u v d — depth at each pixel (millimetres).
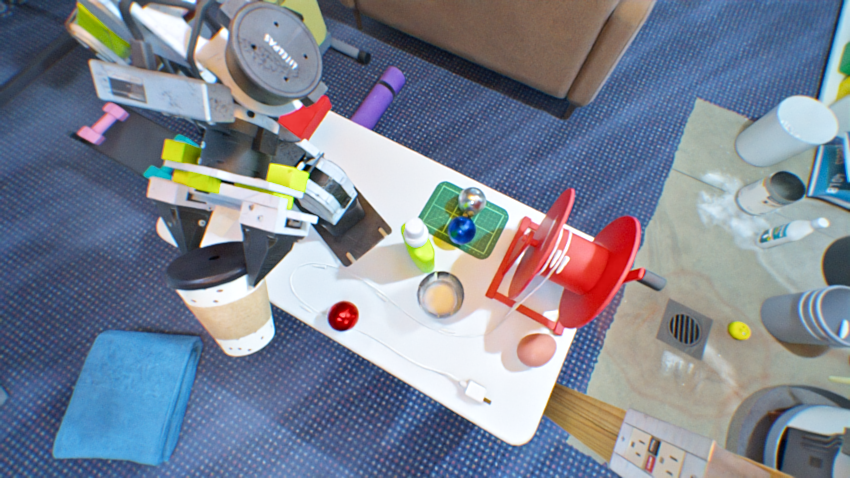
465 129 1590
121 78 213
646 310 1343
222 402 1230
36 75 1436
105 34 286
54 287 1354
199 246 330
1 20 1770
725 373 1274
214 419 1214
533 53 1326
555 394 669
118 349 1200
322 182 482
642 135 1585
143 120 1246
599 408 499
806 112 1431
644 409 1235
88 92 1639
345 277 627
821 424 1036
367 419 1216
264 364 1270
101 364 1184
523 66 1402
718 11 1821
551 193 1492
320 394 1240
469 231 595
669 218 1463
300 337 1300
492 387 571
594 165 1535
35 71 1428
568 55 1264
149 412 1141
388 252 642
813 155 1561
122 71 211
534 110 1625
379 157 704
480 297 617
